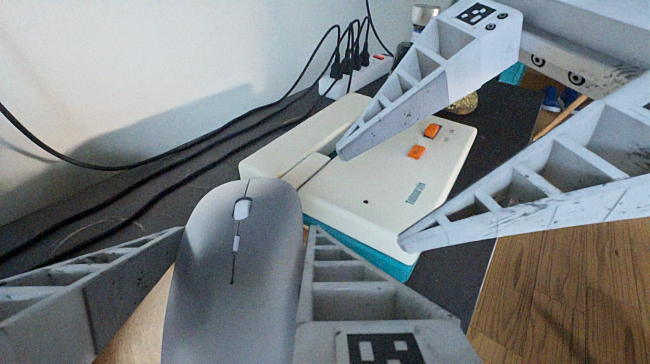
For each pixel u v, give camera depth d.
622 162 0.106
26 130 0.279
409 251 0.115
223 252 0.127
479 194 0.105
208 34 0.443
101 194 0.348
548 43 0.133
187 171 0.390
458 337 0.060
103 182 0.364
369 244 0.267
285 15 0.551
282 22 0.552
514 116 0.580
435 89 0.144
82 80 0.340
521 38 0.145
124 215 0.324
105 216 0.322
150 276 0.114
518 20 0.137
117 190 0.354
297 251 0.129
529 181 0.100
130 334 0.223
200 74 0.458
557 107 1.843
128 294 0.101
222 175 0.387
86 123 0.360
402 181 0.305
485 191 0.108
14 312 0.080
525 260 0.964
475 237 0.110
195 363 0.109
